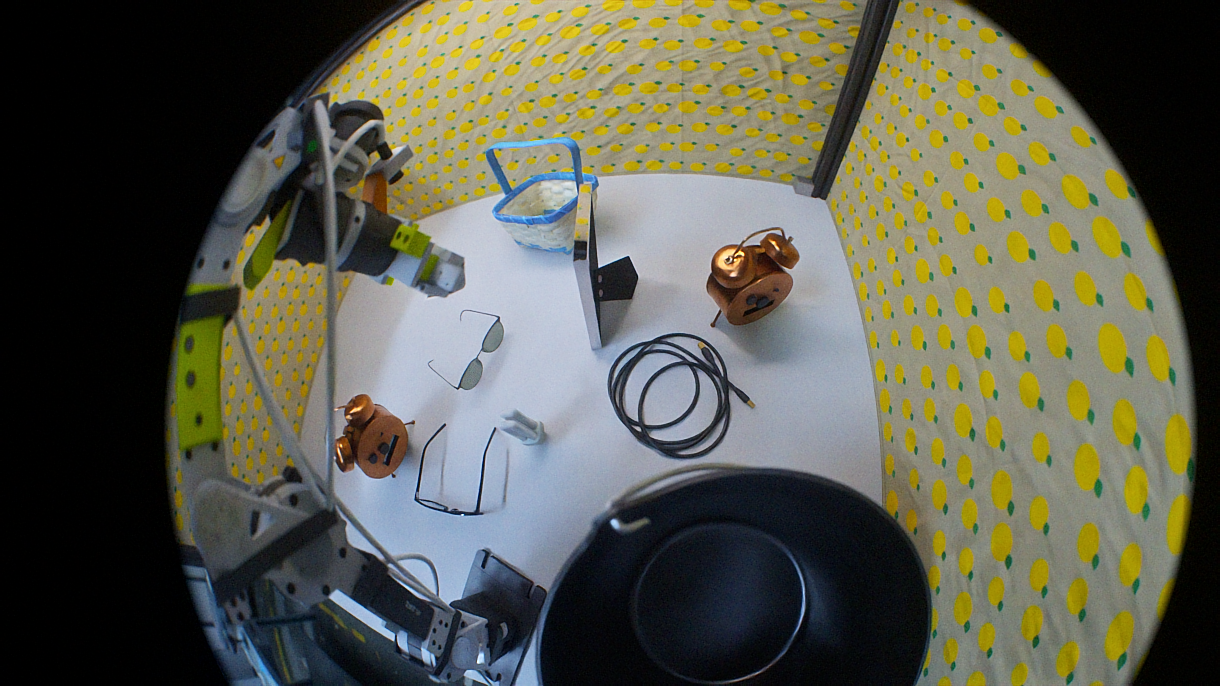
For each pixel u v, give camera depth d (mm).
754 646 387
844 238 539
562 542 426
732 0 163
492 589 396
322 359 511
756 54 281
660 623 397
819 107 375
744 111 422
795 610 399
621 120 454
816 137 453
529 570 415
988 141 121
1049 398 147
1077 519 105
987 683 144
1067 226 79
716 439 457
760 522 401
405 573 199
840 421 467
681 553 420
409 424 466
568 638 236
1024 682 99
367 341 514
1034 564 144
